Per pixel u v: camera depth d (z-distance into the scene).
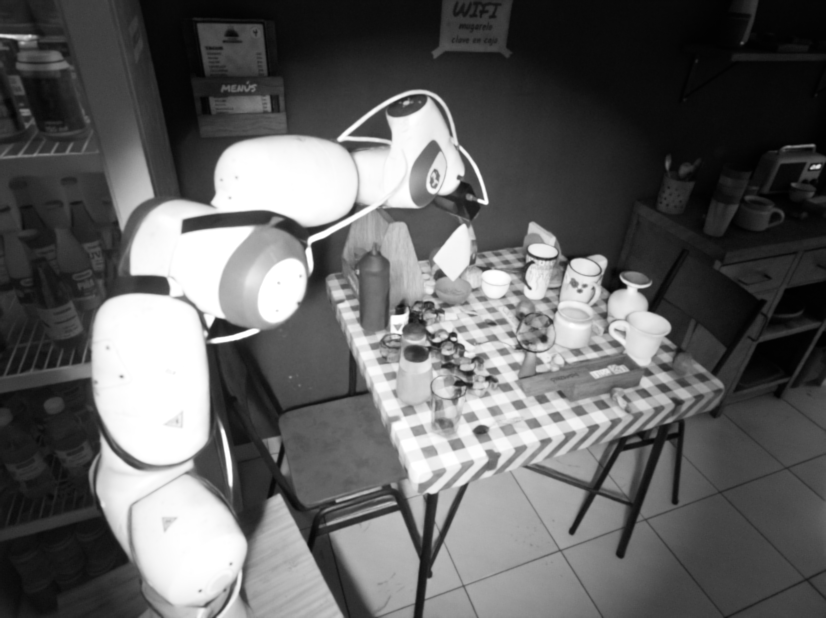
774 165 1.957
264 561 0.950
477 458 1.041
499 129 1.581
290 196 0.575
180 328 0.513
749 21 1.531
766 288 1.843
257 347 1.683
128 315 0.493
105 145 0.711
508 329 1.415
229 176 0.557
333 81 1.339
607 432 1.152
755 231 1.755
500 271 1.562
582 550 1.695
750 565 1.683
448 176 0.934
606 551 1.696
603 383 1.194
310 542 1.309
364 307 1.338
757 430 2.190
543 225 1.842
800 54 1.586
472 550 1.675
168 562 0.561
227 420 1.669
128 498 0.611
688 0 1.579
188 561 0.559
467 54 1.426
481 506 1.812
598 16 1.503
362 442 1.436
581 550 1.695
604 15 1.508
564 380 1.182
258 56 1.207
